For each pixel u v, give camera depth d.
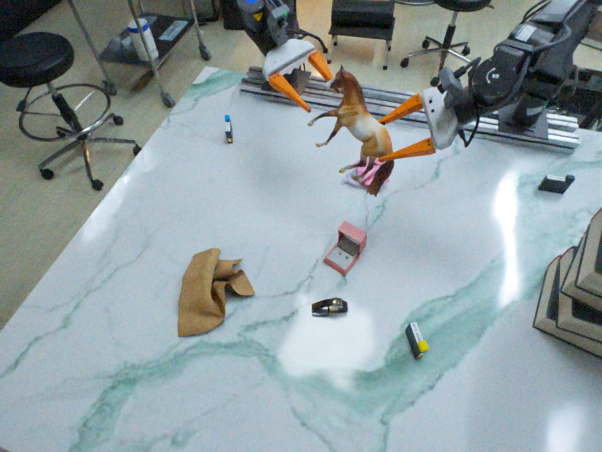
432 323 0.782
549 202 0.951
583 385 0.706
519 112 1.027
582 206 0.941
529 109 1.001
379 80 2.437
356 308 0.806
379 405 0.697
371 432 0.672
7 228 1.845
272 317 0.800
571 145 1.021
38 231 1.829
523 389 0.705
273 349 0.761
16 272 1.702
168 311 0.814
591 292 0.625
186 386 0.726
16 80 1.545
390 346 0.758
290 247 0.898
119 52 2.195
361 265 0.865
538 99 0.974
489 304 0.802
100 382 0.735
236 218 0.951
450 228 0.915
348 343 0.764
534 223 0.916
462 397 0.701
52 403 0.715
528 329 0.769
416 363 0.738
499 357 0.740
